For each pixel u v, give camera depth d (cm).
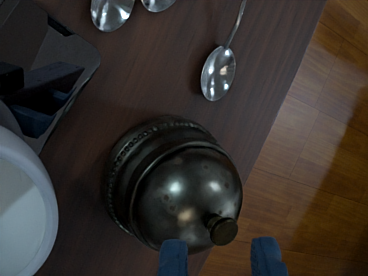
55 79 31.2
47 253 26.8
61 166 34.2
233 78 38.8
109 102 34.6
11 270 27.8
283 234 130.1
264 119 41.4
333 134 128.3
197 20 36.0
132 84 35.0
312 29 41.3
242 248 124.3
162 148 33.2
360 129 133.2
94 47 31.8
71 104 32.2
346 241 145.6
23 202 30.6
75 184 35.1
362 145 135.6
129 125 35.8
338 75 123.2
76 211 35.7
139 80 35.2
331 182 133.4
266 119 41.5
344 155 132.9
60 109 31.9
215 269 122.1
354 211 142.8
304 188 128.7
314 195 131.5
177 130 35.2
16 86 30.1
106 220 37.1
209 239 32.4
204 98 38.1
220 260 122.0
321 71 120.0
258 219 123.9
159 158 32.5
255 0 37.8
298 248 135.0
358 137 133.8
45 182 25.7
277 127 118.1
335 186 134.8
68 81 31.6
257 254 24.6
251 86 39.9
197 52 36.7
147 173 32.4
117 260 38.6
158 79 35.9
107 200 35.0
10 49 29.3
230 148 40.6
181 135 35.0
